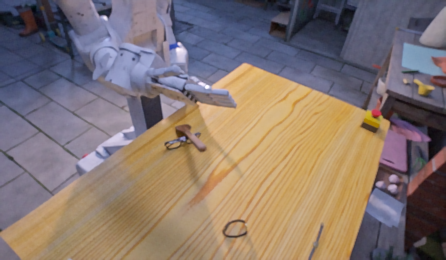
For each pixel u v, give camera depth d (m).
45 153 1.904
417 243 1.586
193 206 0.773
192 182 0.836
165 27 0.960
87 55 0.756
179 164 0.888
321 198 0.828
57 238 0.667
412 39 1.896
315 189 0.852
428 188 1.231
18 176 1.734
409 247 1.564
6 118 2.152
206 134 1.009
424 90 1.254
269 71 3.080
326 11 4.604
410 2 2.752
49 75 2.687
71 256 0.637
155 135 0.984
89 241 0.671
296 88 1.309
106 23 0.800
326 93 2.813
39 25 3.592
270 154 0.955
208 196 0.802
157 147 0.939
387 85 1.324
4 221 1.500
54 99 2.389
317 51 3.604
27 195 1.631
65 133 2.074
